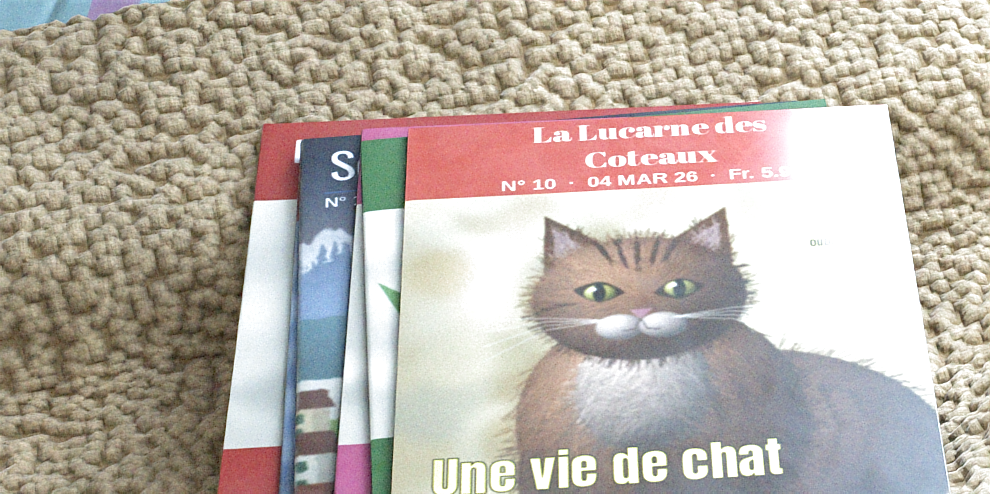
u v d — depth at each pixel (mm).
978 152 1228
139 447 1152
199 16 1255
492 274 1113
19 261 1171
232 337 1178
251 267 1145
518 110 1228
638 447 1041
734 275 1115
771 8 1261
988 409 1105
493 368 1072
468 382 1066
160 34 1247
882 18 1258
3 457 1153
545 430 1047
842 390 1065
